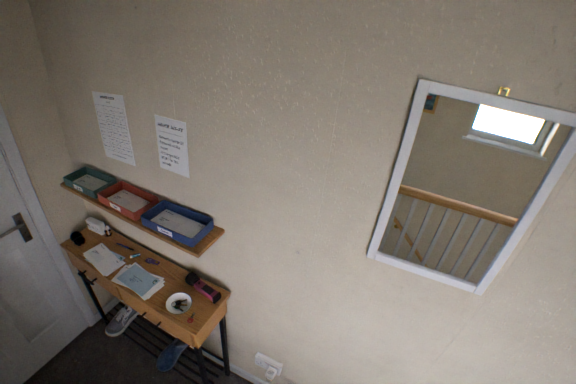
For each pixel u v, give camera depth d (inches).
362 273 34.03
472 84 20.28
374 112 25.03
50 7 38.07
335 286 37.08
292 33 24.99
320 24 23.54
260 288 44.69
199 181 39.71
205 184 39.42
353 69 24.13
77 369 61.33
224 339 54.94
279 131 30.42
